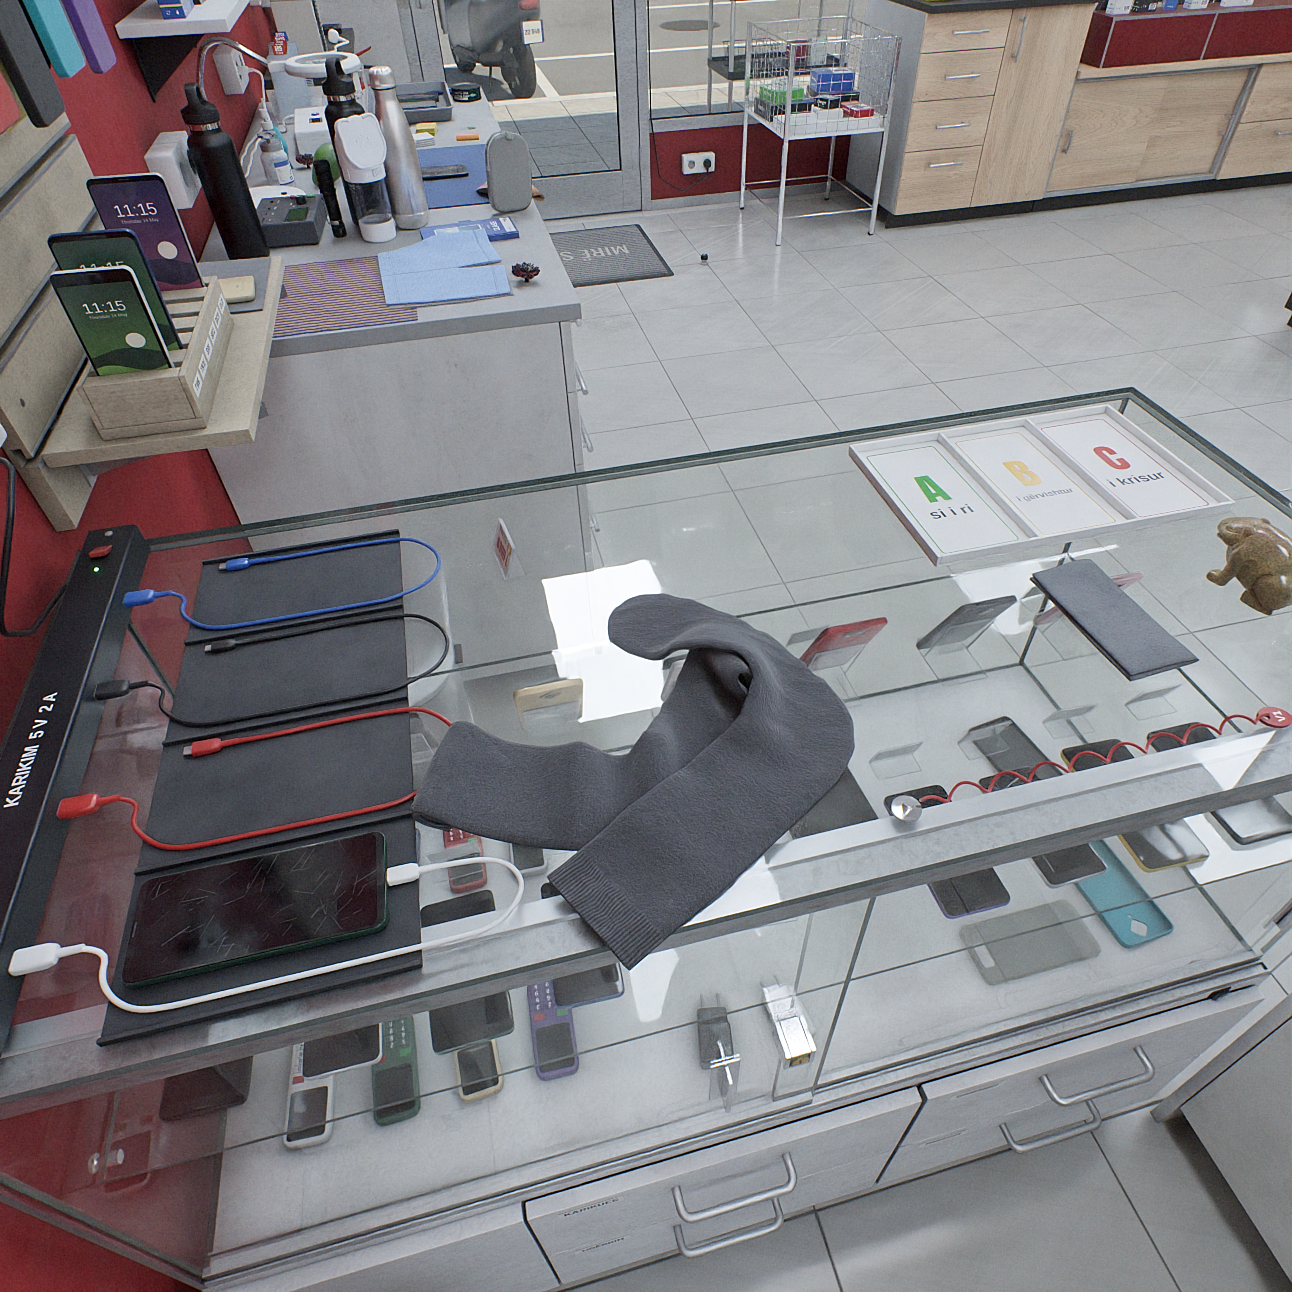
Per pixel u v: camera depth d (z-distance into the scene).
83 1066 0.502
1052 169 4.148
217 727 0.677
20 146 0.917
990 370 3.099
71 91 1.133
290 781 0.637
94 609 0.734
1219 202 4.375
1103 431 0.971
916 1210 1.237
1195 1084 1.211
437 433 1.487
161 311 0.836
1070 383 3.020
